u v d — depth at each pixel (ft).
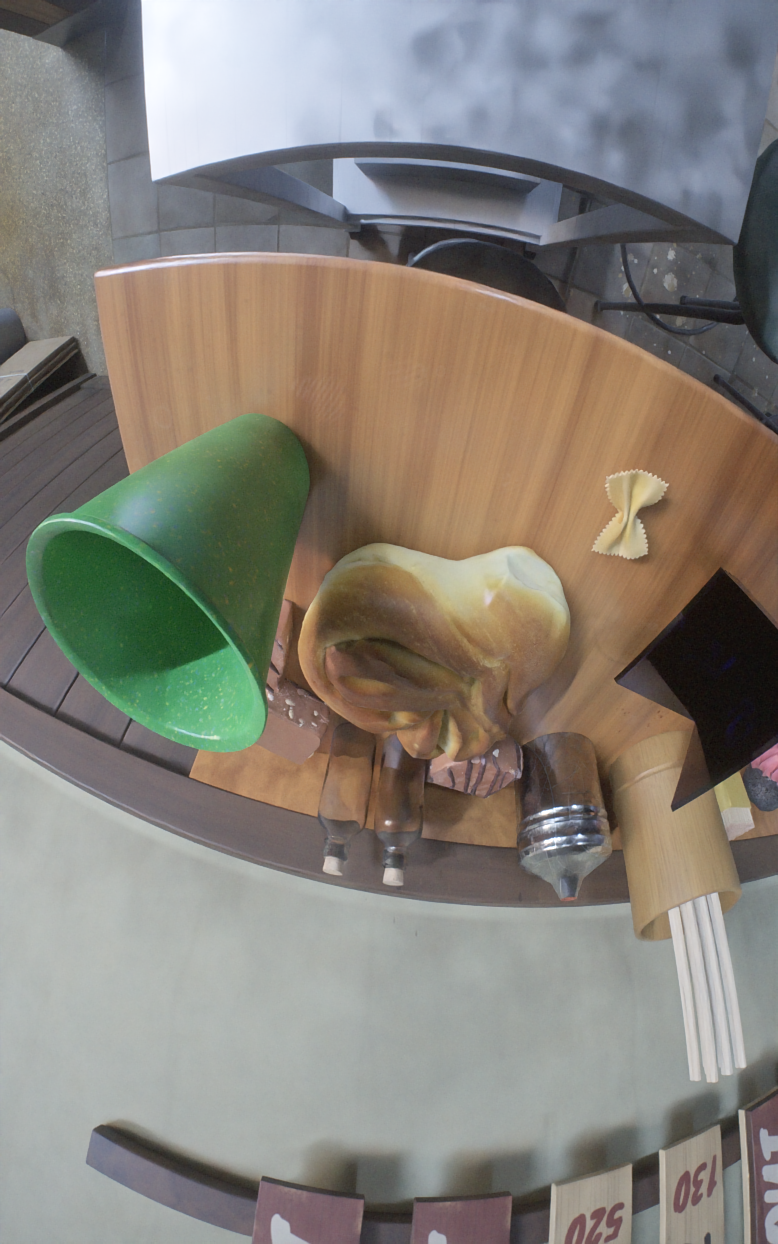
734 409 0.383
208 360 0.440
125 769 0.900
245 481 0.345
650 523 0.518
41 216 1.985
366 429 0.492
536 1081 0.608
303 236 2.426
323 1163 0.452
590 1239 0.288
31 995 0.478
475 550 0.596
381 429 0.490
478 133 0.517
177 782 0.923
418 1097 0.579
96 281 0.356
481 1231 0.328
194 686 0.414
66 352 2.802
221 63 0.416
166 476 0.280
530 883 0.910
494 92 0.458
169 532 0.240
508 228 1.801
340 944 0.801
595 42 0.347
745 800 0.858
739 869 0.934
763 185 0.655
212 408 0.484
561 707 0.833
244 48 0.402
